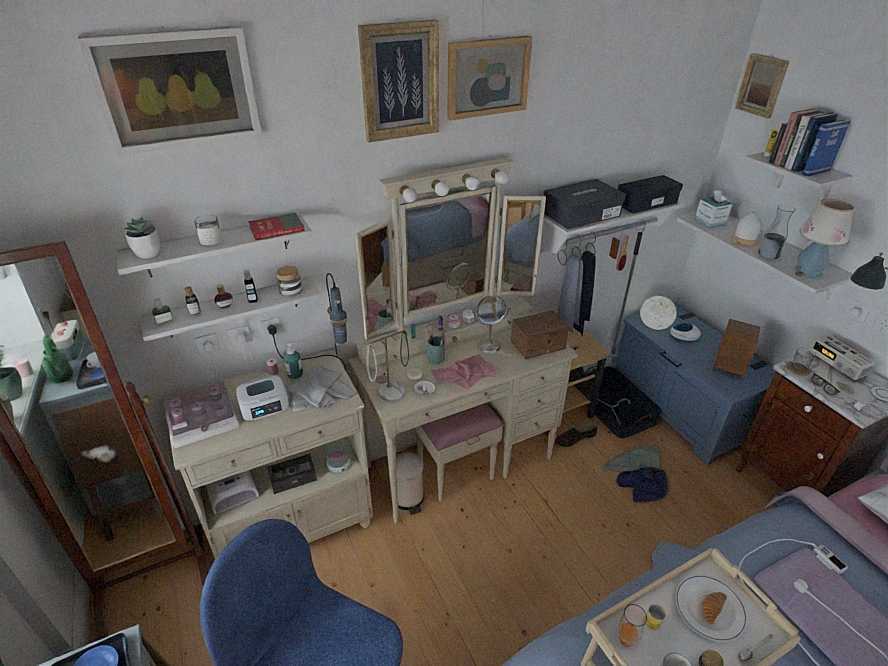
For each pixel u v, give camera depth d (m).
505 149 2.532
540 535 2.824
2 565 1.911
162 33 1.732
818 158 2.533
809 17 2.568
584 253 2.951
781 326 3.093
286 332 2.523
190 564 2.689
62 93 1.723
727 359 3.036
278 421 2.279
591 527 2.862
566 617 2.497
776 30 2.713
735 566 1.767
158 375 2.355
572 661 1.815
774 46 2.741
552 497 3.007
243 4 1.809
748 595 1.746
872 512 2.353
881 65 2.368
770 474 2.943
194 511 2.808
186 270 2.177
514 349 2.790
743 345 2.954
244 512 2.427
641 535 2.827
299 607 2.014
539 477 3.113
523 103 2.418
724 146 3.122
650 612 1.677
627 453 3.233
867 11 2.363
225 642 1.703
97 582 2.536
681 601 1.719
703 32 2.682
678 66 2.722
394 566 2.687
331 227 2.353
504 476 3.099
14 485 2.154
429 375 2.631
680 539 2.810
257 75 1.934
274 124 2.041
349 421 2.387
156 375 2.351
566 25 2.348
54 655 2.226
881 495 2.295
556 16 2.308
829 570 2.044
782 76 2.728
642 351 3.437
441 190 2.285
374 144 2.248
